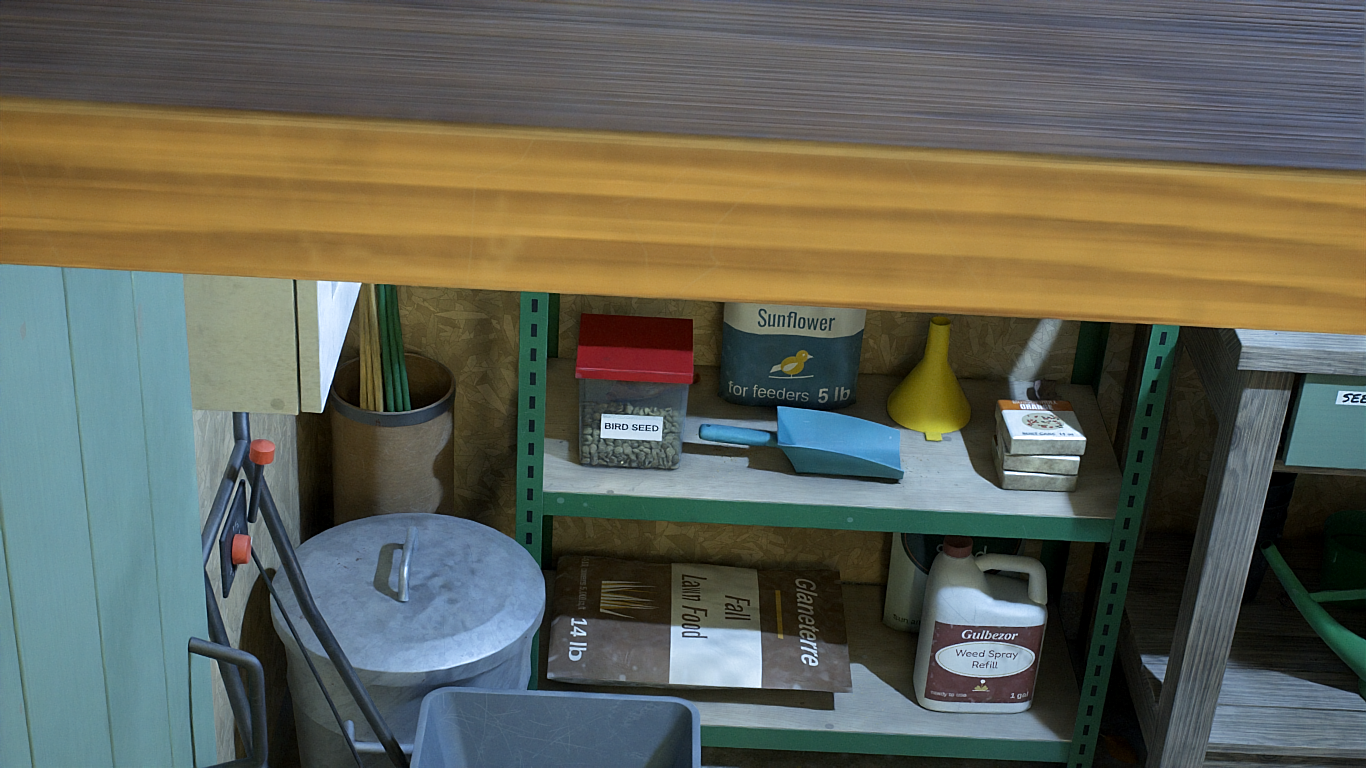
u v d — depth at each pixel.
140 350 1.244
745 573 3.385
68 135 0.207
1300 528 3.461
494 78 0.219
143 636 1.282
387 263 0.214
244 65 0.218
